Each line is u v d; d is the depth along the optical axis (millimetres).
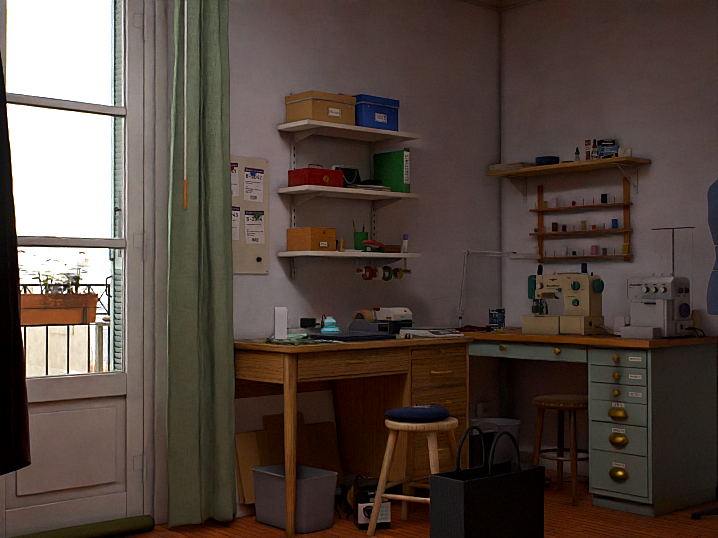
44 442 3801
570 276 4689
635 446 4240
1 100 1821
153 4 4132
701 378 4461
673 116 4771
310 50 4681
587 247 5137
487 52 5519
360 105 4581
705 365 4485
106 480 3970
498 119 5572
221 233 4012
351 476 4793
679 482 4326
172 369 3943
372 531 3899
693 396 4413
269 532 3961
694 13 4693
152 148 4119
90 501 3917
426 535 3907
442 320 5248
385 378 4406
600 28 5090
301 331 4499
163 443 4114
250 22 4455
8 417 1824
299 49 4638
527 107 5443
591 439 4414
